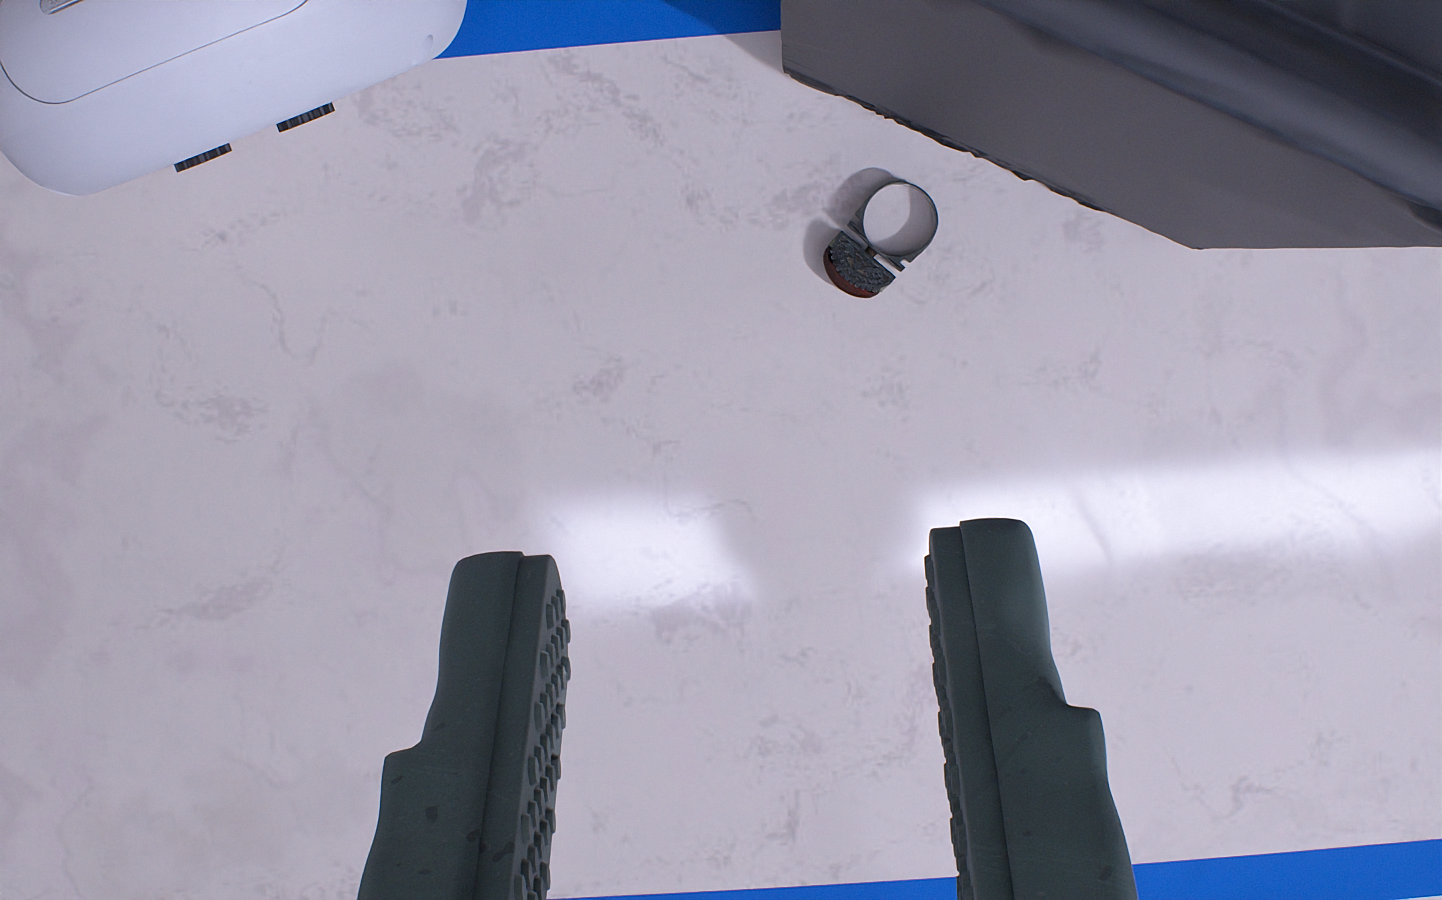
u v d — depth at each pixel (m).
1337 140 0.273
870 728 0.518
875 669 0.517
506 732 0.215
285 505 0.522
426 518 0.520
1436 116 0.275
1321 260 0.503
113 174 0.436
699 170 0.510
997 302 0.508
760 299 0.511
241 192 0.517
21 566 0.527
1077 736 0.205
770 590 0.517
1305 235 0.372
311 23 0.422
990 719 0.208
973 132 0.453
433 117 0.513
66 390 0.523
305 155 0.515
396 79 0.512
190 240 0.518
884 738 0.518
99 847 0.532
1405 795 0.511
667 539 0.517
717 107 0.508
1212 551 0.510
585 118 0.510
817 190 0.509
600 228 0.512
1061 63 0.297
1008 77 0.337
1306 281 0.503
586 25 0.509
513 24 0.510
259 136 0.515
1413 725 0.510
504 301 0.515
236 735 0.527
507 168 0.512
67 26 0.417
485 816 0.204
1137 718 0.514
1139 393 0.508
